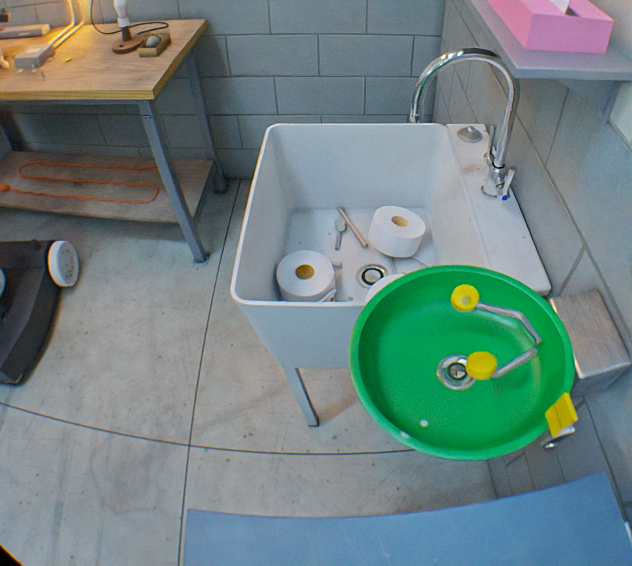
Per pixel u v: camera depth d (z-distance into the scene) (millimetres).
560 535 341
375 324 558
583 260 660
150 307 1365
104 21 1517
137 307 1347
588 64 524
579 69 509
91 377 1038
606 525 346
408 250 1122
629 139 553
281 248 1100
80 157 1710
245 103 1866
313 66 1827
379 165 1228
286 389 1220
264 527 321
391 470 1025
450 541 336
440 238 1167
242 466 947
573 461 592
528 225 900
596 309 566
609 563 301
